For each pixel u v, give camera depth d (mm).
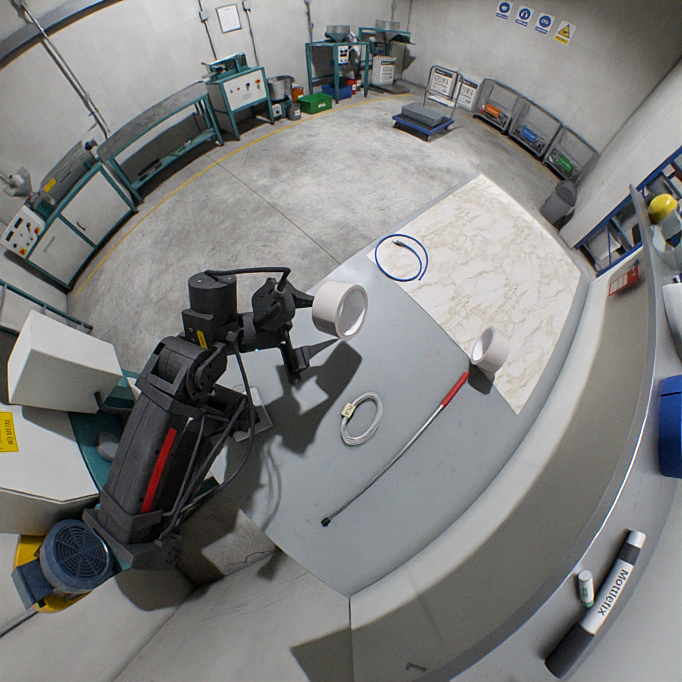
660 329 96
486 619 116
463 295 555
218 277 269
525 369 498
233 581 785
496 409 475
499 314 540
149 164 1666
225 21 771
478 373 501
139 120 1069
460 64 1794
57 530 159
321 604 387
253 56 1391
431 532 399
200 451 268
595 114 883
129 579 499
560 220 1700
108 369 504
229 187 1758
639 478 60
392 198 1664
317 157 1839
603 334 370
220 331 277
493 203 658
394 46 1974
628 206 884
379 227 1577
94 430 500
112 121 996
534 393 480
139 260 1578
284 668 154
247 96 1569
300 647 220
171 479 233
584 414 299
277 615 387
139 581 542
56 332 330
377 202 1650
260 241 1560
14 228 578
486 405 480
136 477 152
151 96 1102
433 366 509
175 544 174
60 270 1293
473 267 578
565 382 436
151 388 201
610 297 399
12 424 178
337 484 442
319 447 466
